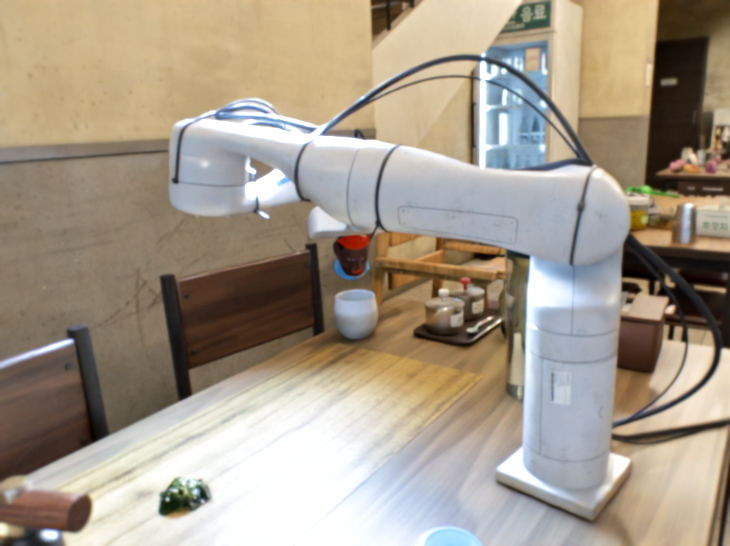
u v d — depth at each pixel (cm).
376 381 91.7
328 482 66.1
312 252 130.7
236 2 136.2
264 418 81.4
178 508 62.6
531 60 410.5
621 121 444.4
